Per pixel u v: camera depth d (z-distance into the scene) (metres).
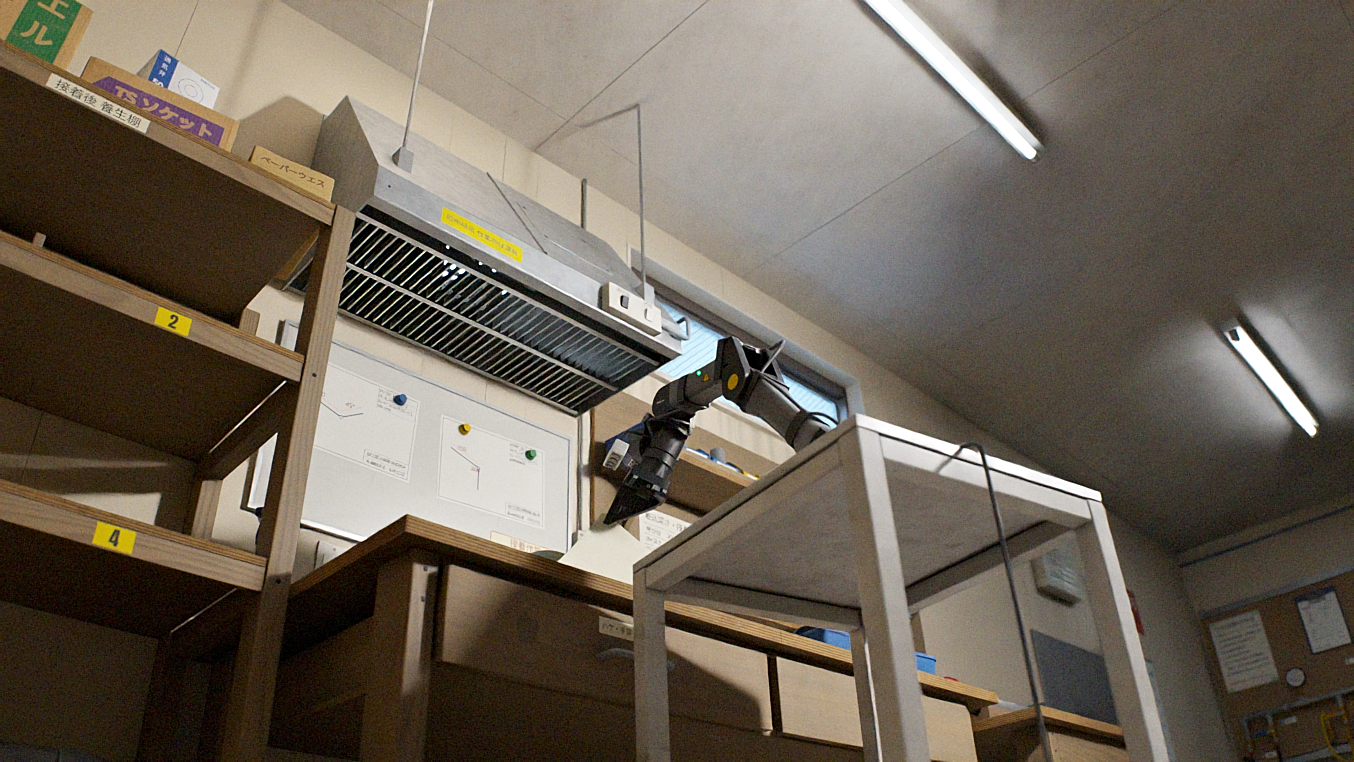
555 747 1.542
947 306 3.616
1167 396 4.226
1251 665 5.220
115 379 1.515
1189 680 5.124
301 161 2.246
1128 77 2.697
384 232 1.943
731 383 1.570
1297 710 4.950
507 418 2.362
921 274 3.451
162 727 1.468
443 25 2.503
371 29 2.501
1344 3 2.453
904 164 2.988
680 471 2.512
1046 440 4.530
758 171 3.000
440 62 2.605
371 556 1.237
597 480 2.483
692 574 1.360
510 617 1.245
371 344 2.174
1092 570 1.164
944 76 2.633
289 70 2.335
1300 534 5.337
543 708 1.329
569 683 1.266
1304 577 5.238
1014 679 3.656
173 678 1.514
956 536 1.282
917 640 3.242
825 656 1.662
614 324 2.203
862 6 2.493
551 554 1.650
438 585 1.218
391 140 2.127
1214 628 5.451
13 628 1.424
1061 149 2.941
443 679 1.200
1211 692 5.328
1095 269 3.448
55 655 1.454
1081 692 4.009
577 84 2.690
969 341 3.815
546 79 2.671
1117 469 4.821
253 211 1.658
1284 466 4.884
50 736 1.398
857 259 3.372
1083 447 4.604
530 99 2.729
